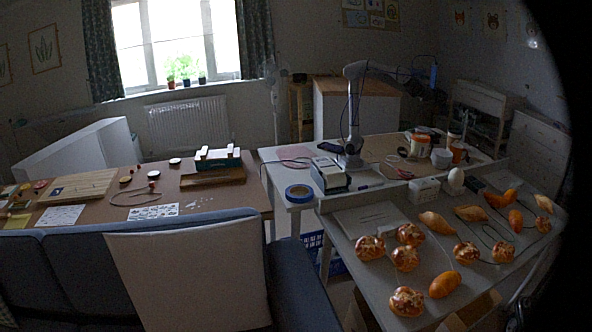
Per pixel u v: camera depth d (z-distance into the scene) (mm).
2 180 2971
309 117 3194
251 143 3464
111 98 2920
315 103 2626
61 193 1281
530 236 661
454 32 2777
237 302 793
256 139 3464
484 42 2327
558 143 1345
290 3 2791
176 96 3098
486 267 625
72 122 3011
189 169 1458
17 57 2496
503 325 909
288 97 3260
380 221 923
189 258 741
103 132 2293
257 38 2887
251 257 778
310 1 2800
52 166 1816
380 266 748
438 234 819
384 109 2058
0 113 2737
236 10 2719
